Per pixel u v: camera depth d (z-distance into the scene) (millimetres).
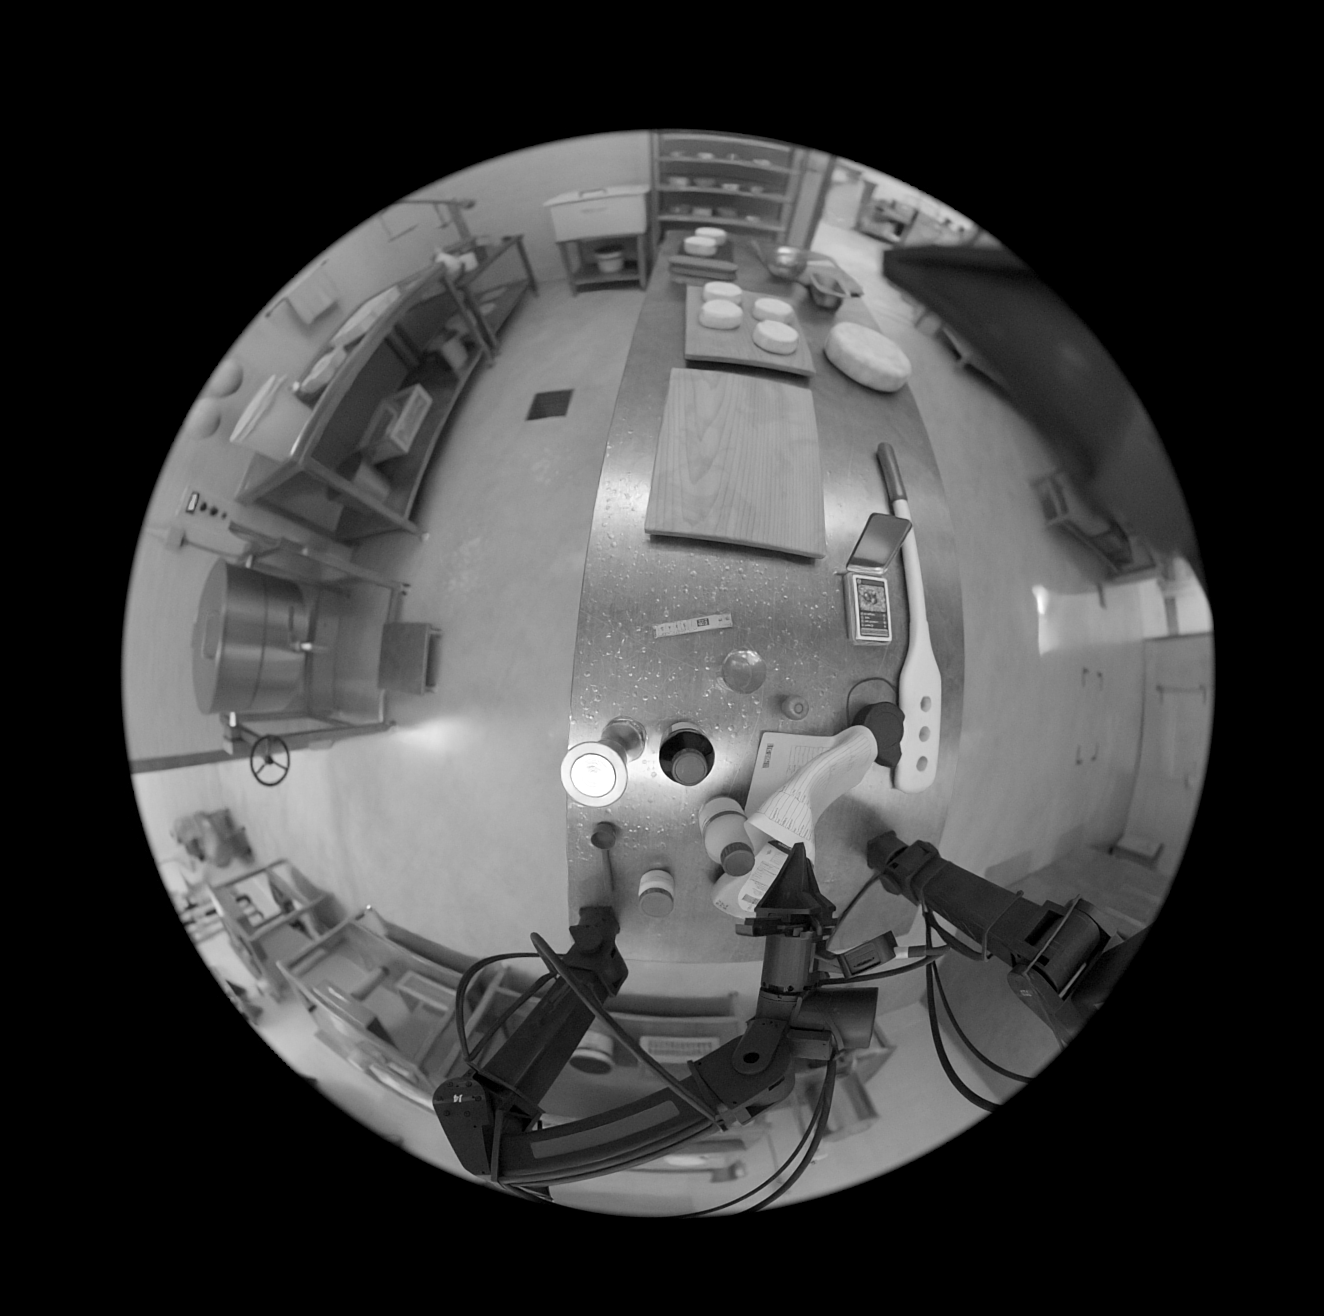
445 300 1127
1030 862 1255
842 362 440
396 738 1325
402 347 1072
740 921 434
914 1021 1072
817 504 426
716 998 1266
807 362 439
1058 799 1280
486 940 1283
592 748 257
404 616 1346
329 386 474
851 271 1474
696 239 438
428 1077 400
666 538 455
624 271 1276
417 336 1130
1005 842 1279
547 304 1434
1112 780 1265
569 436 1373
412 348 1104
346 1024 422
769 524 425
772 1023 167
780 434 431
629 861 439
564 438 1373
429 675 1335
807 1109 643
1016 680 1317
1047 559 1344
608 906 435
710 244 440
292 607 647
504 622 1341
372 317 471
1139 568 853
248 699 541
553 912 1292
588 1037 1001
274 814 1306
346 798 1313
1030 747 1300
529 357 1405
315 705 1211
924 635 421
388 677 1210
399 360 1118
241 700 510
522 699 1329
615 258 1156
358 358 520
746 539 425
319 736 838
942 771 440
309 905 1029
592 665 450
